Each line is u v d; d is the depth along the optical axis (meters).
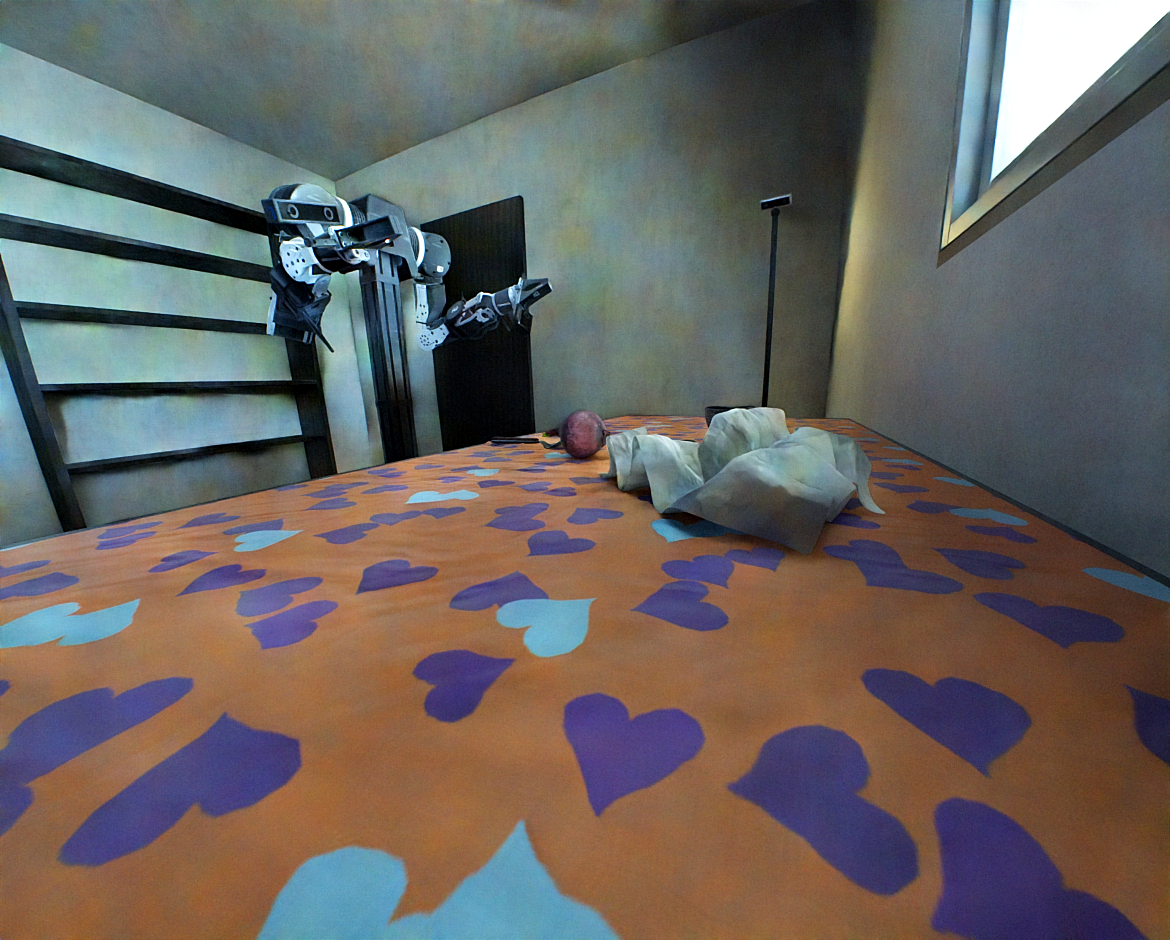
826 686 0.133
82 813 0.090
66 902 0.072
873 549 0.243
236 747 0.111
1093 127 0.320
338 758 0.109
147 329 2.190
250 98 2.109
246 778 0.102
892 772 0.100
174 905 0.073
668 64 1.949
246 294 2.637
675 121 2.007
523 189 2.447
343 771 0.105
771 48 1.756
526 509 0.348
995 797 0.091
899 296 0.885
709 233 2.081
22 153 1.553
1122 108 0.282
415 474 0.511
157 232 2.175
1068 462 0.336
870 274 1.192
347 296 3.314
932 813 0.089
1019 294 0.424
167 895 0.075
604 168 2.216
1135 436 0.268
